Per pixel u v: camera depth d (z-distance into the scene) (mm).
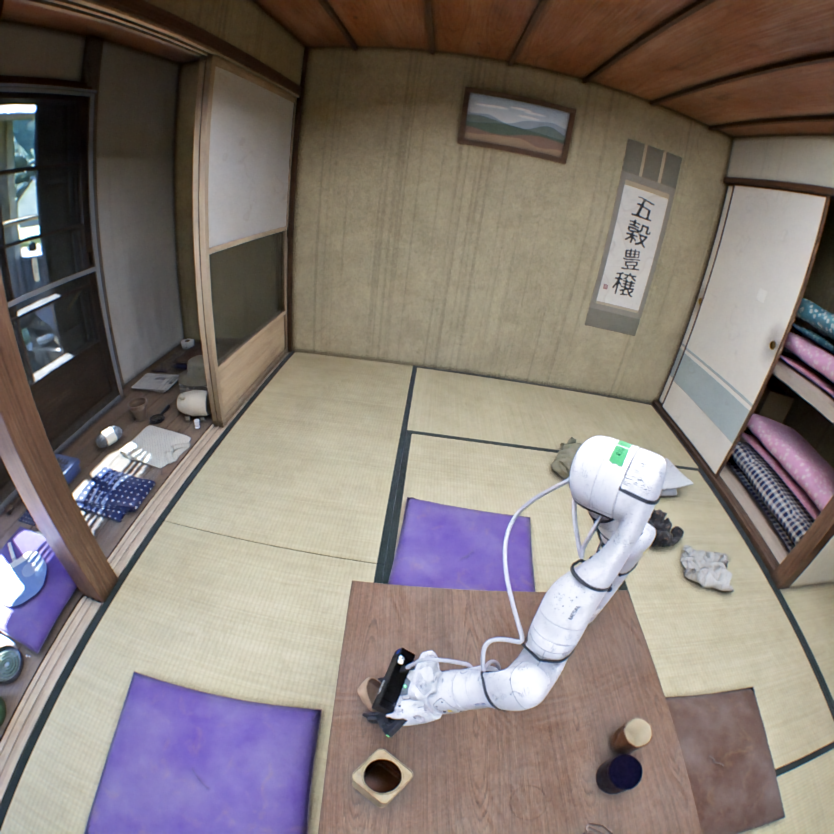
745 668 1027
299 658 1043
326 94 1899
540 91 1811
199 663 959
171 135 1970
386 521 1574
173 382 2245
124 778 581
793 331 1853
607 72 1514
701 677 1024
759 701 901
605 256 2322
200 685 902
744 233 1798
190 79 1792
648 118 1796
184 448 1770
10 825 336
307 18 1298
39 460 766
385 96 1901
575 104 1827
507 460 2015
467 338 2716
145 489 1466
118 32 1038
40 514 807
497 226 2299
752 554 1539
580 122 1886
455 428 2213
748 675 1000
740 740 752
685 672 1048
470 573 1344
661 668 1071
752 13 532
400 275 2515
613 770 530
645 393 2820
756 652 1079
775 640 1112
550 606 465
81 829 438
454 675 564
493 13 1150
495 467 1955
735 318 1937
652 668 773
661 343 2595
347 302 2634
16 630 795
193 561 1263
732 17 608
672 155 1895
